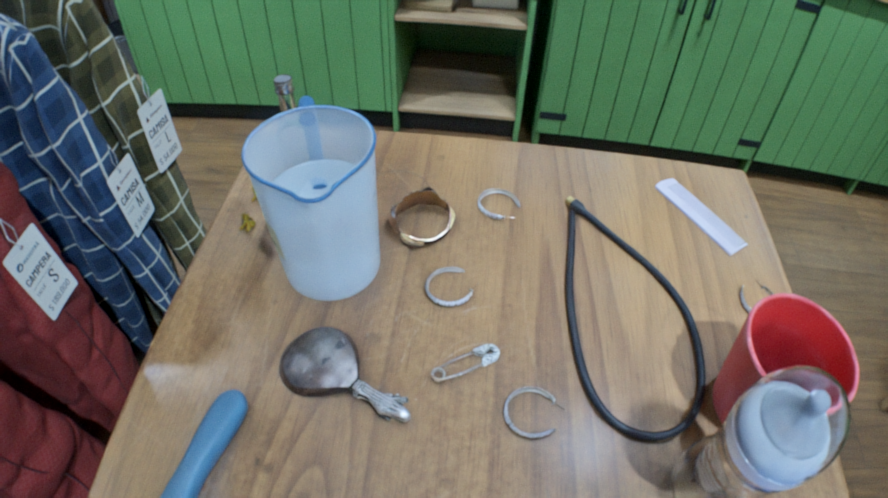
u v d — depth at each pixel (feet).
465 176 1.984
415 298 1.605
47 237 1.364
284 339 1.493
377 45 5.867
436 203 1.850
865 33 4.590
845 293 5.198
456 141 2.128
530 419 1.352
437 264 1.696
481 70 7.198
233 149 6.547
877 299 5.140
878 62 4.798
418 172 1.993
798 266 5.457
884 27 4.492
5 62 1.134
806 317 1.250
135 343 2.273
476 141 2.131
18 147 1.418
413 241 1.719
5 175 1.158
